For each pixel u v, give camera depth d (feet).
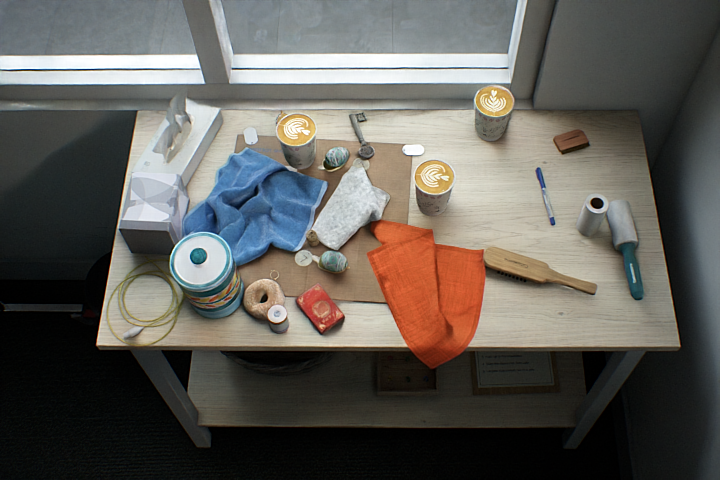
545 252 6.109
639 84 6.464
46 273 9.227
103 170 7.568
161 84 6.689
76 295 9.268
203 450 8.404
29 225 8.433
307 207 6.240
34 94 6.810
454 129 6.659
